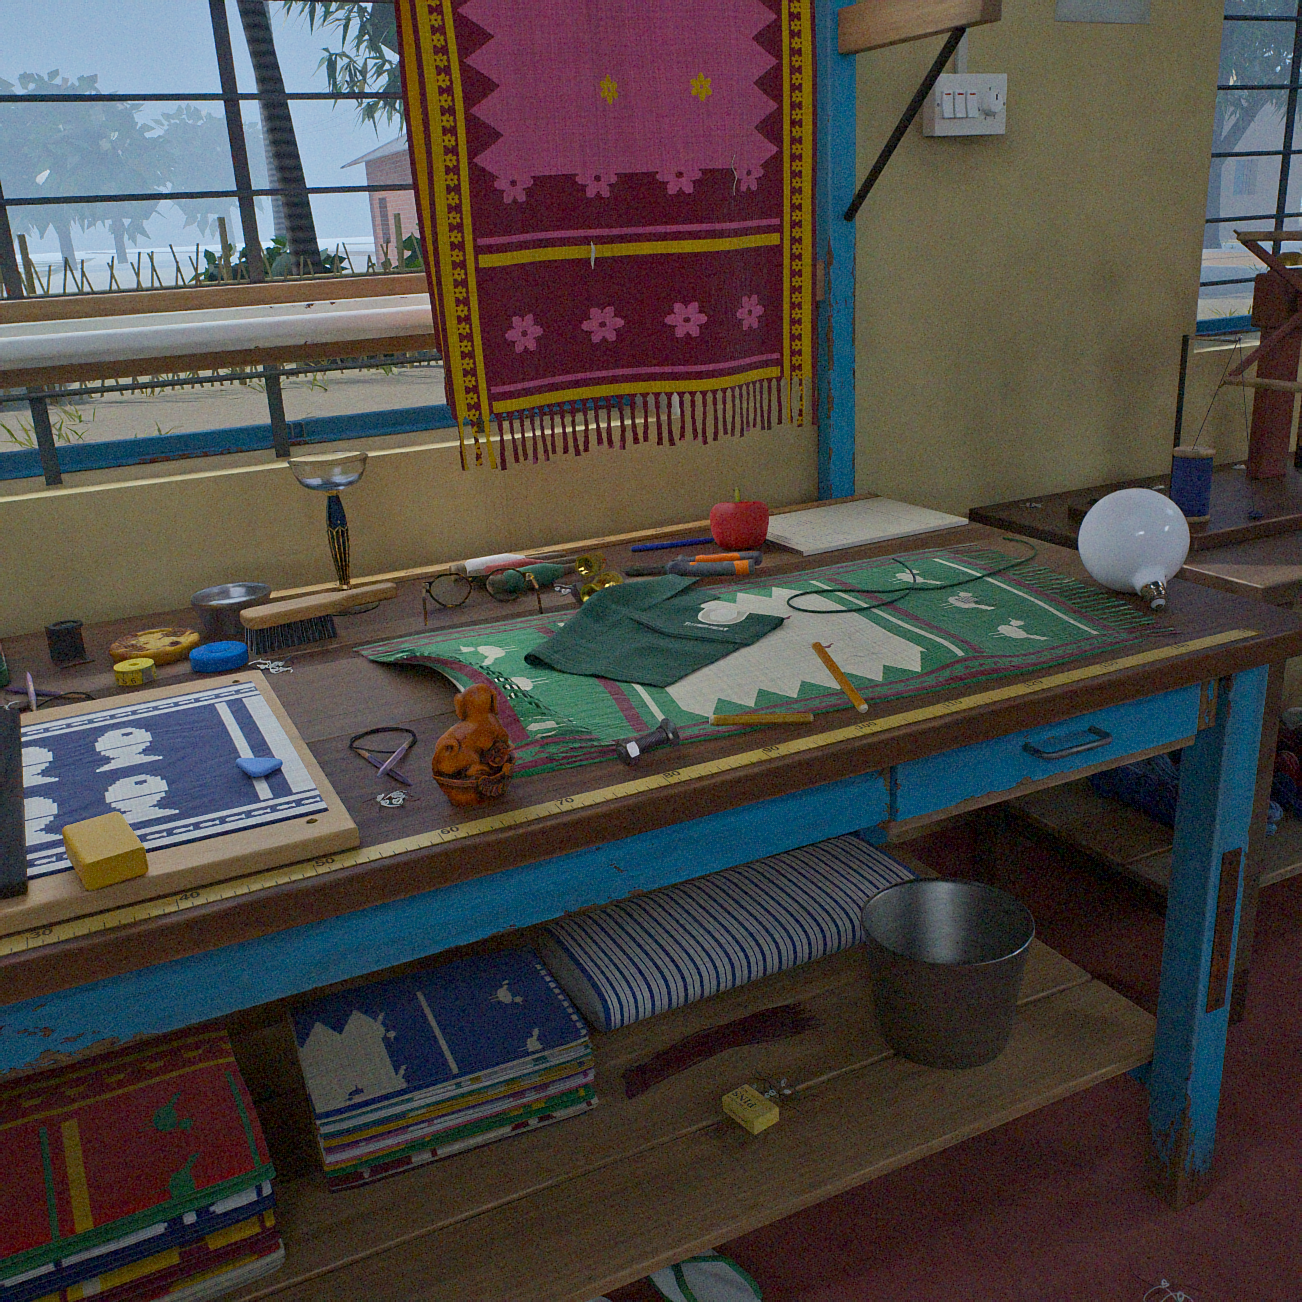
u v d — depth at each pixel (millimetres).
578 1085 1557
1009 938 1687
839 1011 1747
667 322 1557
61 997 940
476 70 1371
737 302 1588
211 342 1550
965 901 1735
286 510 1749
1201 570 1818
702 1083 1617
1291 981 2114
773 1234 1648
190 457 1834
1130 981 2137
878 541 1819
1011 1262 1586
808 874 1959
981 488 2283
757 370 1645
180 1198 1279
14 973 866
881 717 1197
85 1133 1362
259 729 1196
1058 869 2503
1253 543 1937
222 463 1780
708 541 1861
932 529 1861
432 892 1054
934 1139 1500
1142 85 2196
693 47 1473
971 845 2520
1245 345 2490
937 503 2248
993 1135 1802
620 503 1972
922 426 2187
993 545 1770
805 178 1593
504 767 1061
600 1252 1361
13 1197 1273
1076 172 2185
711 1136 1523
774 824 1195
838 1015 1738
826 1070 1629
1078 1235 1622
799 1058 1655
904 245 2072
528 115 1426
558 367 1533
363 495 1791
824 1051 1666
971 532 1846
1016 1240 1619
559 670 1365
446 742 1040
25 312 1511
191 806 1041
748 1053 1670
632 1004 1703
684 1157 1492
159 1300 1299
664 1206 1420
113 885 922
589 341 1540
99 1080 1446
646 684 1312
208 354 1613
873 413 2135
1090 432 2361
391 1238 1395
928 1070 1619
